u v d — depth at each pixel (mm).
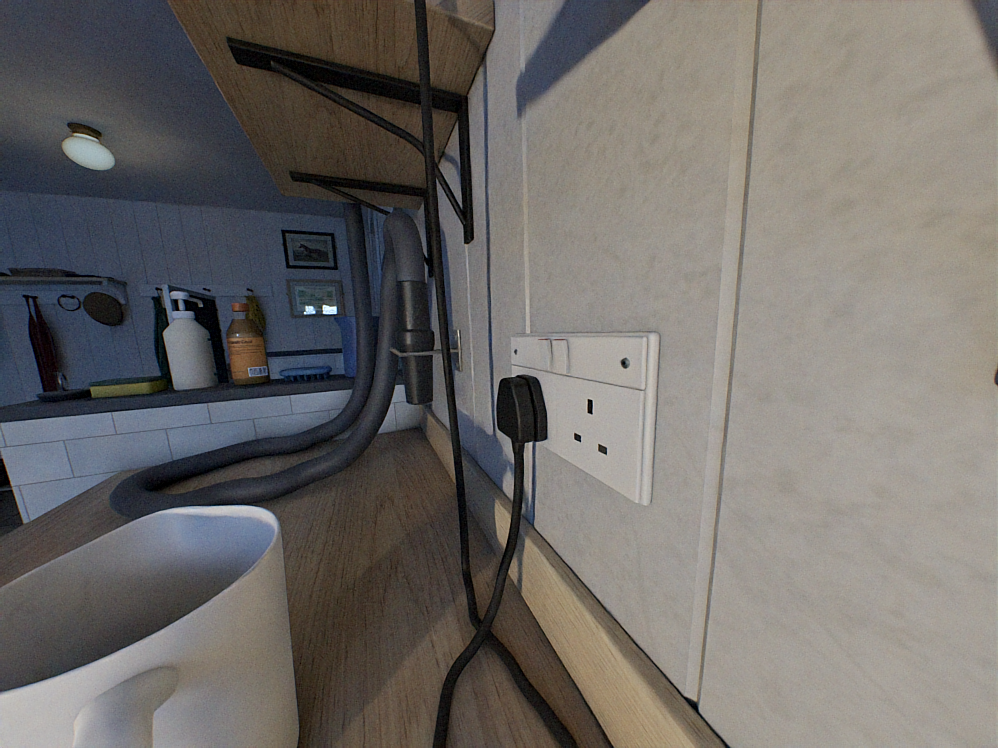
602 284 171
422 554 347
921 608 77
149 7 1082
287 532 395
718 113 109
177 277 2732
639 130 139
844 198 83
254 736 146
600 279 172
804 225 91
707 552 131
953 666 73
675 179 126
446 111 349
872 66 75
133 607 176
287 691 171
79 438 574
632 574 171
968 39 63
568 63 178
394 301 508
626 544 173
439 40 263
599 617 188
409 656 236
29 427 546
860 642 88
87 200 2451
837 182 84
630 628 176
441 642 247
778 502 104
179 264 2725
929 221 70
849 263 83
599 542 195
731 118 105
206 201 2645
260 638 148
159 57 1281
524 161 237
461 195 378
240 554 200
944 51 66
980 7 61
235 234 2846
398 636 253
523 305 259
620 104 148
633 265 150
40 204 2355
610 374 160
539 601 252
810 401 94
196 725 124
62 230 2421
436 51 273
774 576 107
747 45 101
